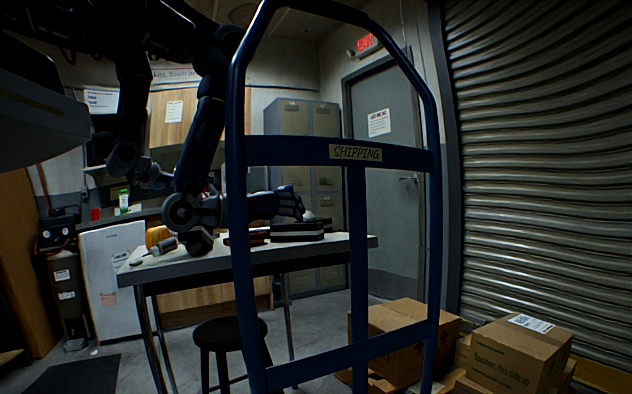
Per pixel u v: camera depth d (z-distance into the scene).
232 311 2.404
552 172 1.138
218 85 0.430
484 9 1.168
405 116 2.040
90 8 0.304
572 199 1.072
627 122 0.841
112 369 1.492
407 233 2.299
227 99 0.305
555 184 1.142
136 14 0.292
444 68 1.471
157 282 0.562
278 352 1.796
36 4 0.378
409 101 1.961
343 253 0.772
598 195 0.958
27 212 1.604
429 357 0.576
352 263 0.445
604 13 0.861
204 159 0.485
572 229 1.106
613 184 0.903
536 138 1.153
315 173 2.618
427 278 2.136
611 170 0.900
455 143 1.604
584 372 1.104
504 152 1.355
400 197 2.288
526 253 1.391
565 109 0.991
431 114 0.460
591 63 0.896
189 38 0.355
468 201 1.657
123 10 0.285
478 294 1.713
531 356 0.653
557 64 0.976
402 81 1.952
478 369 0.831
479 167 1.536
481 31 1.203
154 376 0.575
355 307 0.464
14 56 0.221
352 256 0.443
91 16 0.306
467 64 1.343
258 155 0.343
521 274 1.433
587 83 0.911
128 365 1.571
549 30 0.980
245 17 1.967
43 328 1.607
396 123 2.139
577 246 1.097
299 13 2.001
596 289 1.039
